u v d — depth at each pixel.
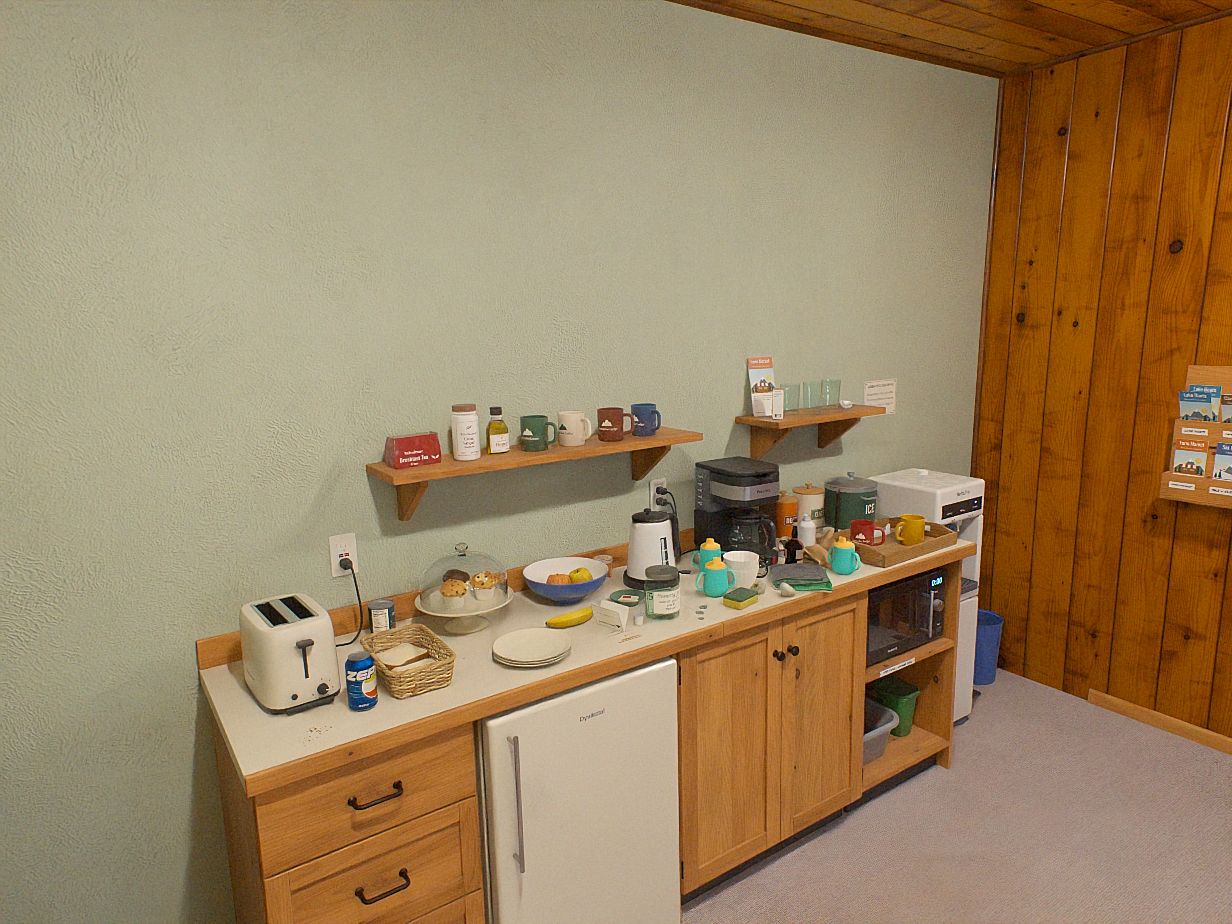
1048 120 3.359
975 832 2.687
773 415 2.796
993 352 3.676
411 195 2.120
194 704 2.005
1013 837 2.661
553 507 2.518
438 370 2.234
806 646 2.445
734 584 2.443
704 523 2.695
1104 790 2.906
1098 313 3.294
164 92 1.783
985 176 3.539
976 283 3.627
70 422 1.774
